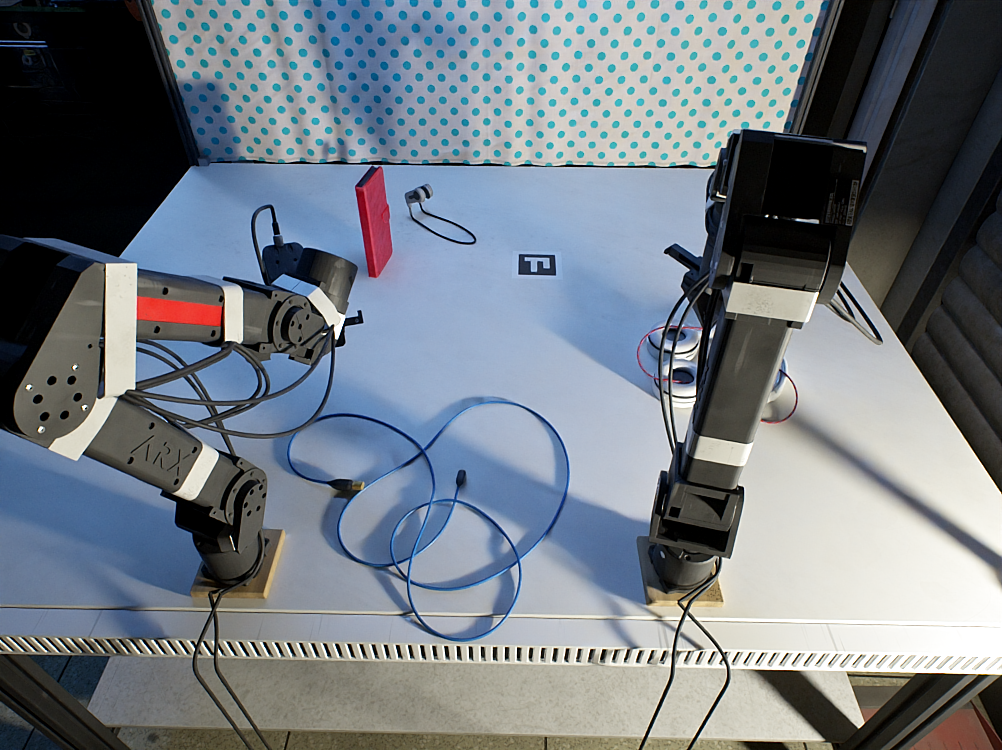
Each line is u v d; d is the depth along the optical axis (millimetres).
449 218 1284
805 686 1123
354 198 1342
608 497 799
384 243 1143
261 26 1278
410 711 1092
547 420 892
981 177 1370
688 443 603
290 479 817
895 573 725
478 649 677
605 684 1124
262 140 1431
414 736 1280
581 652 680
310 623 684
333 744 1269
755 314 497
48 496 797
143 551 742
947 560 737
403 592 707
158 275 501
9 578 718
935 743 1270
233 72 1337
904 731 916
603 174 1423
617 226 1264
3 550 743
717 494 615
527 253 1194
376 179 1063
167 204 1321
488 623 685
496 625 679
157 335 500
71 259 419
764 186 474
